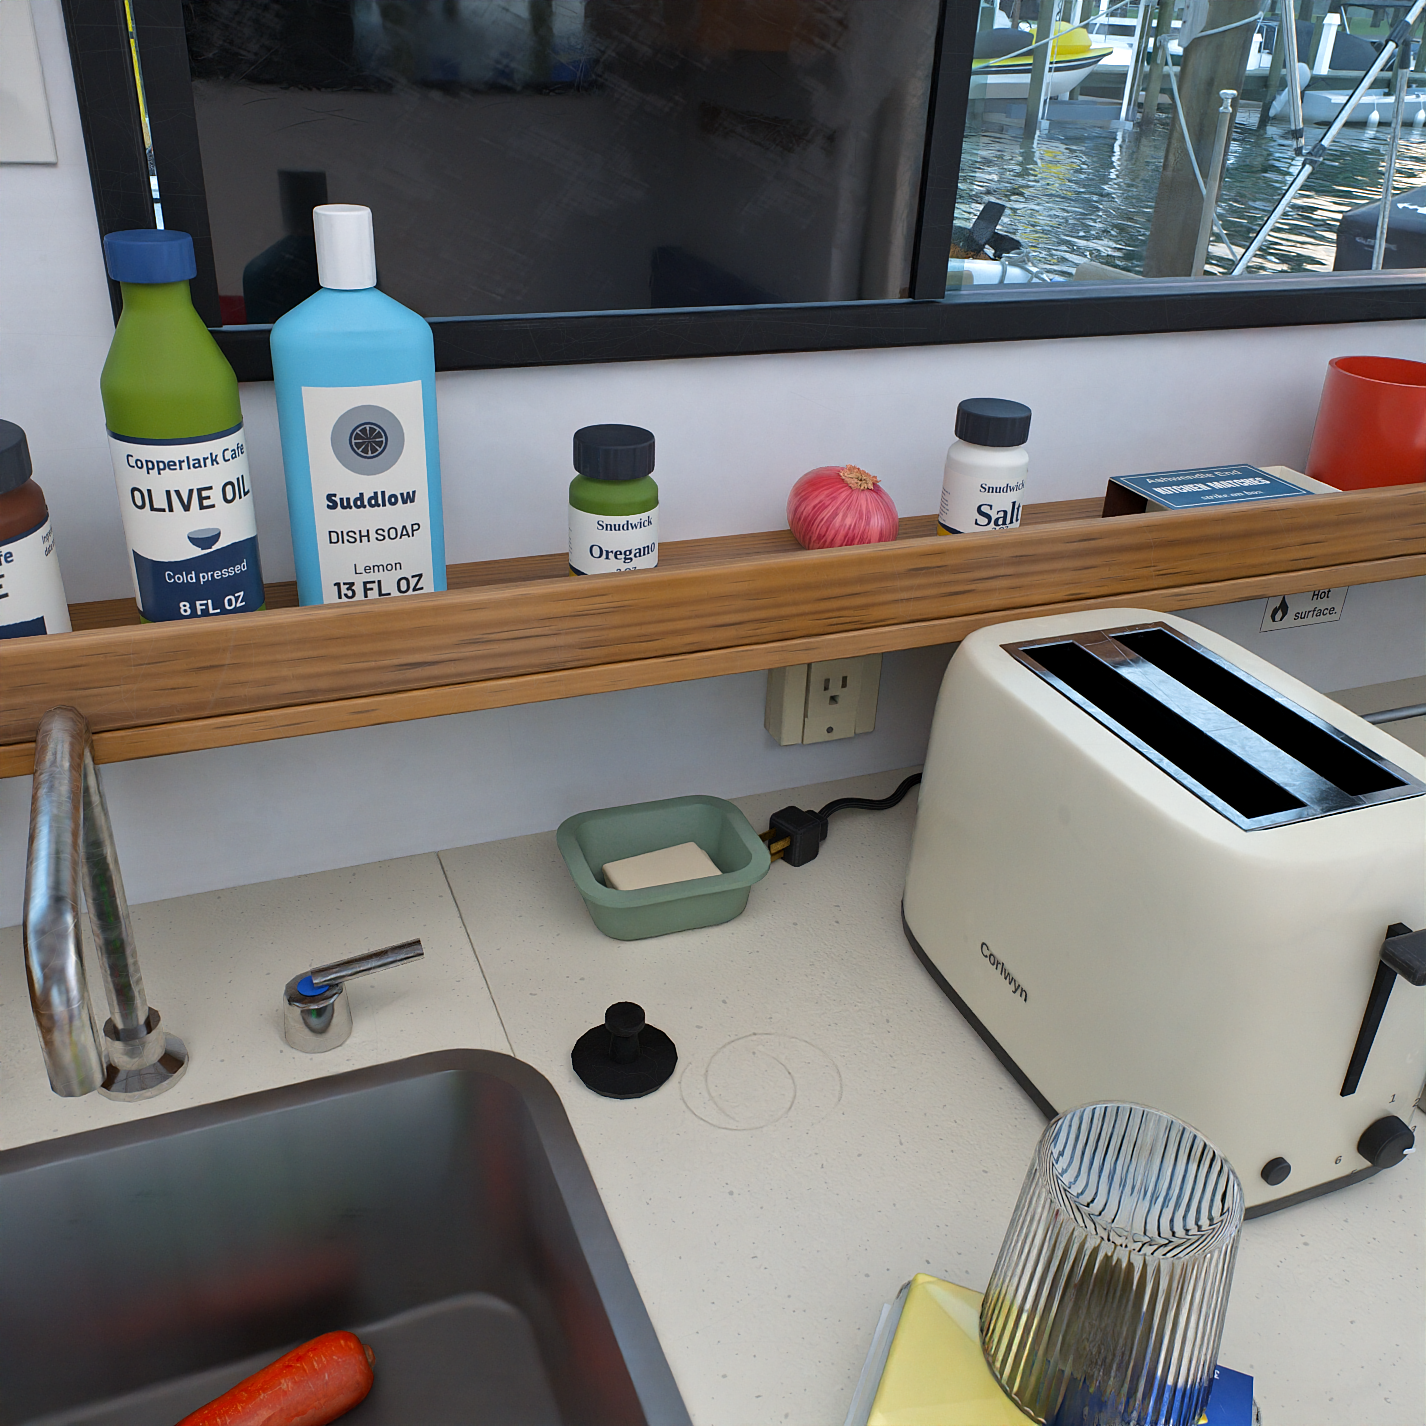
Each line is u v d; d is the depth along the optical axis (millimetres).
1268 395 926
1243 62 5511
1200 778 621
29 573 576
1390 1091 595
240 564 610
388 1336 719
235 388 587
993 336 808
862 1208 605
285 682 592
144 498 581
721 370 765
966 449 757
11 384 633
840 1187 615
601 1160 623
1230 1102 562
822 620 686
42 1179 604
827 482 752
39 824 463
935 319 788
